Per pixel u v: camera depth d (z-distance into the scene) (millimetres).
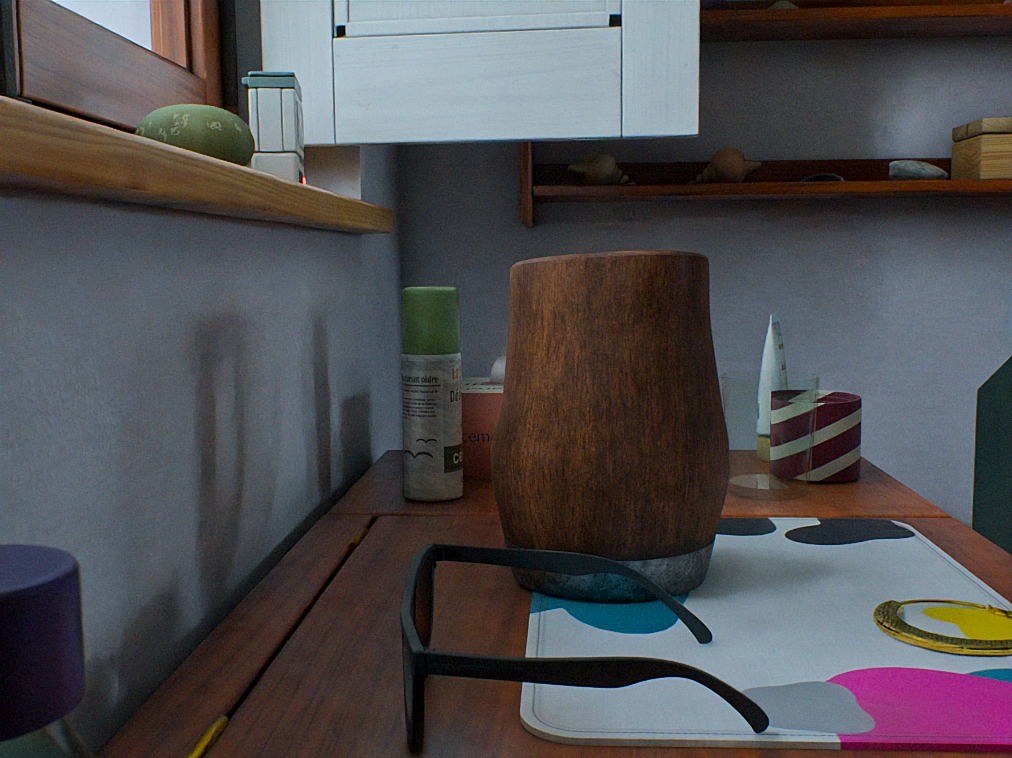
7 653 128
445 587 593
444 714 426
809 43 1164
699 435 546
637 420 531
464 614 547
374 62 921
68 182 346
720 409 568
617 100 898
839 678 450
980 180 1071
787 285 1193
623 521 536
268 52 932
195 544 542
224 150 594
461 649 497
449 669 364
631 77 894
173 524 511
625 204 1194
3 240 358
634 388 532
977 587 572
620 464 531
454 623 533
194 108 592
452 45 911
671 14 885
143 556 475
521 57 904
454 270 1214
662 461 534
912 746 390
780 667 463
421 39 913
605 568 503
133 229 465
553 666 367
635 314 531
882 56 1161
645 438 532
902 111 1166
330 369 853
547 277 546
